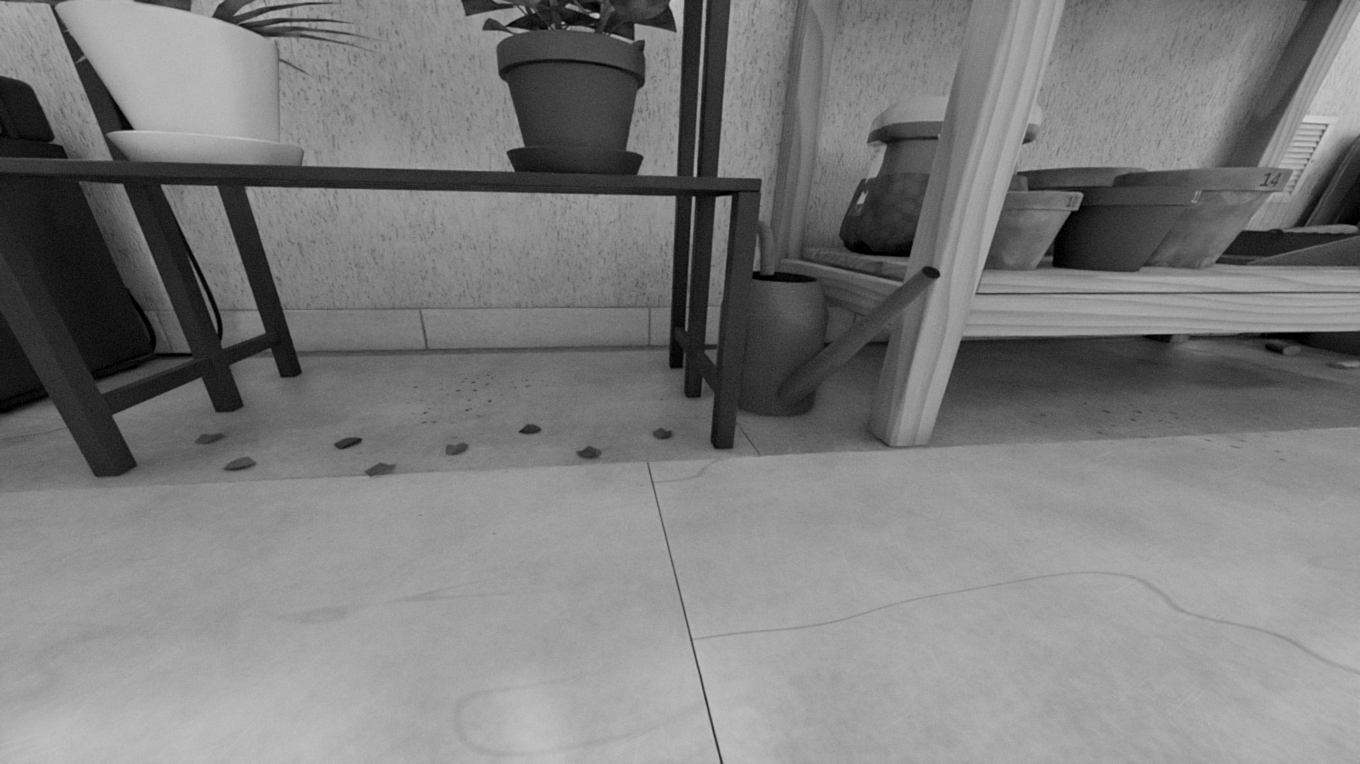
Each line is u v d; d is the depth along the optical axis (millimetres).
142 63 319
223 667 248
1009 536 361
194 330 513
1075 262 512
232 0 357
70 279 607
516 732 219
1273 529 375
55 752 208
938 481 435
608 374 710
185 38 321
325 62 650
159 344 764
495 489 411
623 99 380
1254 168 486
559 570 319
